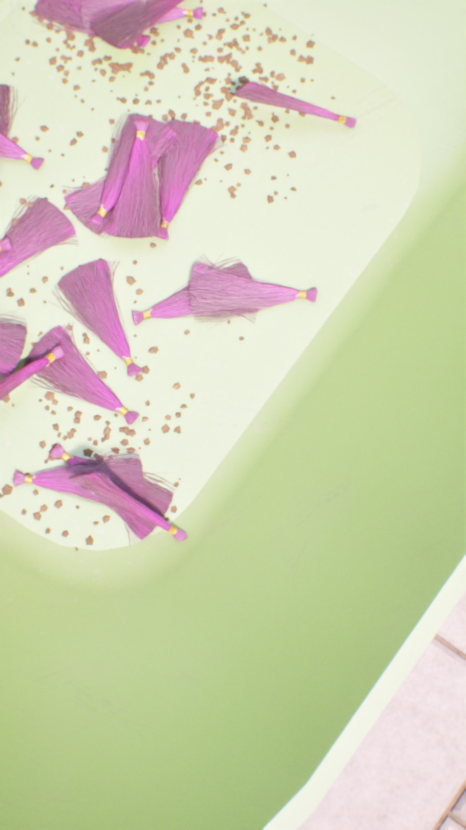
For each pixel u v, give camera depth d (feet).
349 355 3.311
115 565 3.273
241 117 3.524
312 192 3.482
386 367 3.121
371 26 3.533
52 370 3.376
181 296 3.414
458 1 3.442
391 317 3.271
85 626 3.103
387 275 3.409
